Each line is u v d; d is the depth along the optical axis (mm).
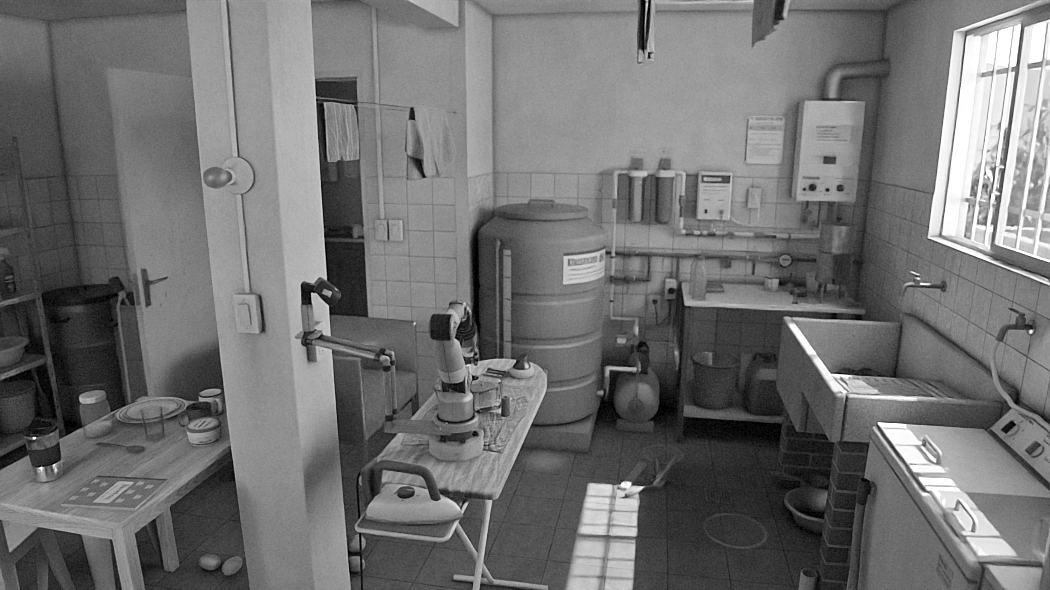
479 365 2556
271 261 1927
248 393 2048
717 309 4215
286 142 1895
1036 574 1331
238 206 1896
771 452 3775
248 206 1900
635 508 3205
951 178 2906
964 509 1609
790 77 3826
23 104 3837
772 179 3973
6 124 3737
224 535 2944
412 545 2900
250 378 2034
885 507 2037
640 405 3922
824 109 3678
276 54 1816
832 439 2311
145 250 3266
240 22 1777
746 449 3814
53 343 3900
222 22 1777
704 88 3927
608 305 4337
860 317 3548
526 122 4163
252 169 1866
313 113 2035
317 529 2186
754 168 3981
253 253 1932
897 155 3437
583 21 3962
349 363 3117
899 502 1925
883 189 3628
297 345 2014
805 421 2822
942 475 1848
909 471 1900
